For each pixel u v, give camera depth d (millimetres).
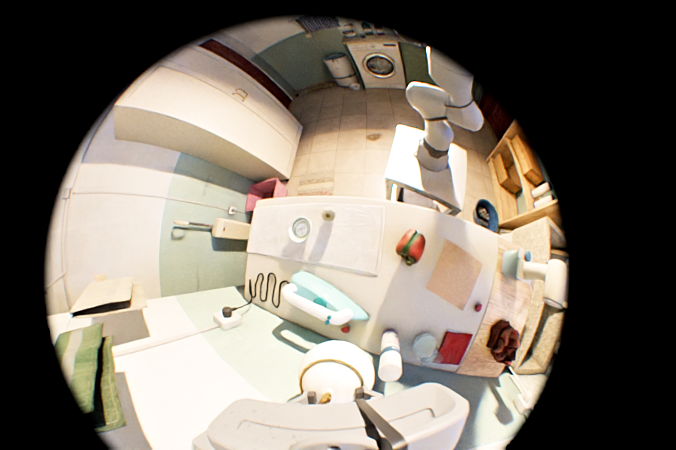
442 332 311
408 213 346
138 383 112
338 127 1155
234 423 66
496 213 445
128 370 117
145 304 230
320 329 521
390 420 58
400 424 51
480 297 238
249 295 695
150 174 560
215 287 1542
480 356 215
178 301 511
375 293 419
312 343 470
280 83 980
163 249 917
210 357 296
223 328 423
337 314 357
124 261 580
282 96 1212
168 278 1014
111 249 442
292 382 292
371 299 427
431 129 197
